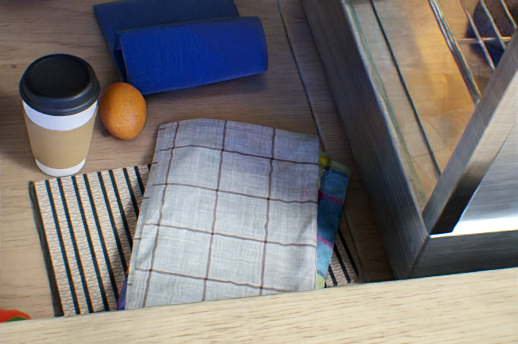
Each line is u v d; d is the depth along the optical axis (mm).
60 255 821
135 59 939
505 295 724
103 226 846
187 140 901
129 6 1014
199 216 846
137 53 940
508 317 712
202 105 958
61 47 973
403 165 823
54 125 806
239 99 972
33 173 873
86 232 840
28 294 797
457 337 694
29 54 960
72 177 873
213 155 890
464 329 699
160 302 785
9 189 857
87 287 807
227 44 963
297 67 1016
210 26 963
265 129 923
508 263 850
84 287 806
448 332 695
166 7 1022
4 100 918
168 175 872
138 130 897
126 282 804
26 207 849
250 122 956
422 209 797
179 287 799
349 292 701
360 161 916
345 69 938
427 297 710
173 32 951
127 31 942
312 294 694
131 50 939
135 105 891
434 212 766
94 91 810
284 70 1008
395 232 845
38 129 815
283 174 892
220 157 891
